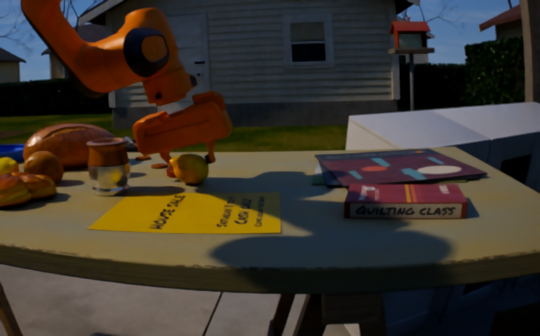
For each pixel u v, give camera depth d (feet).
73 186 2.962
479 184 2.290
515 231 1.504
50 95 44.402
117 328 5.328
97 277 1.731
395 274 1.437
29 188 2.539
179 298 6.185
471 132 4.152
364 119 4.638
